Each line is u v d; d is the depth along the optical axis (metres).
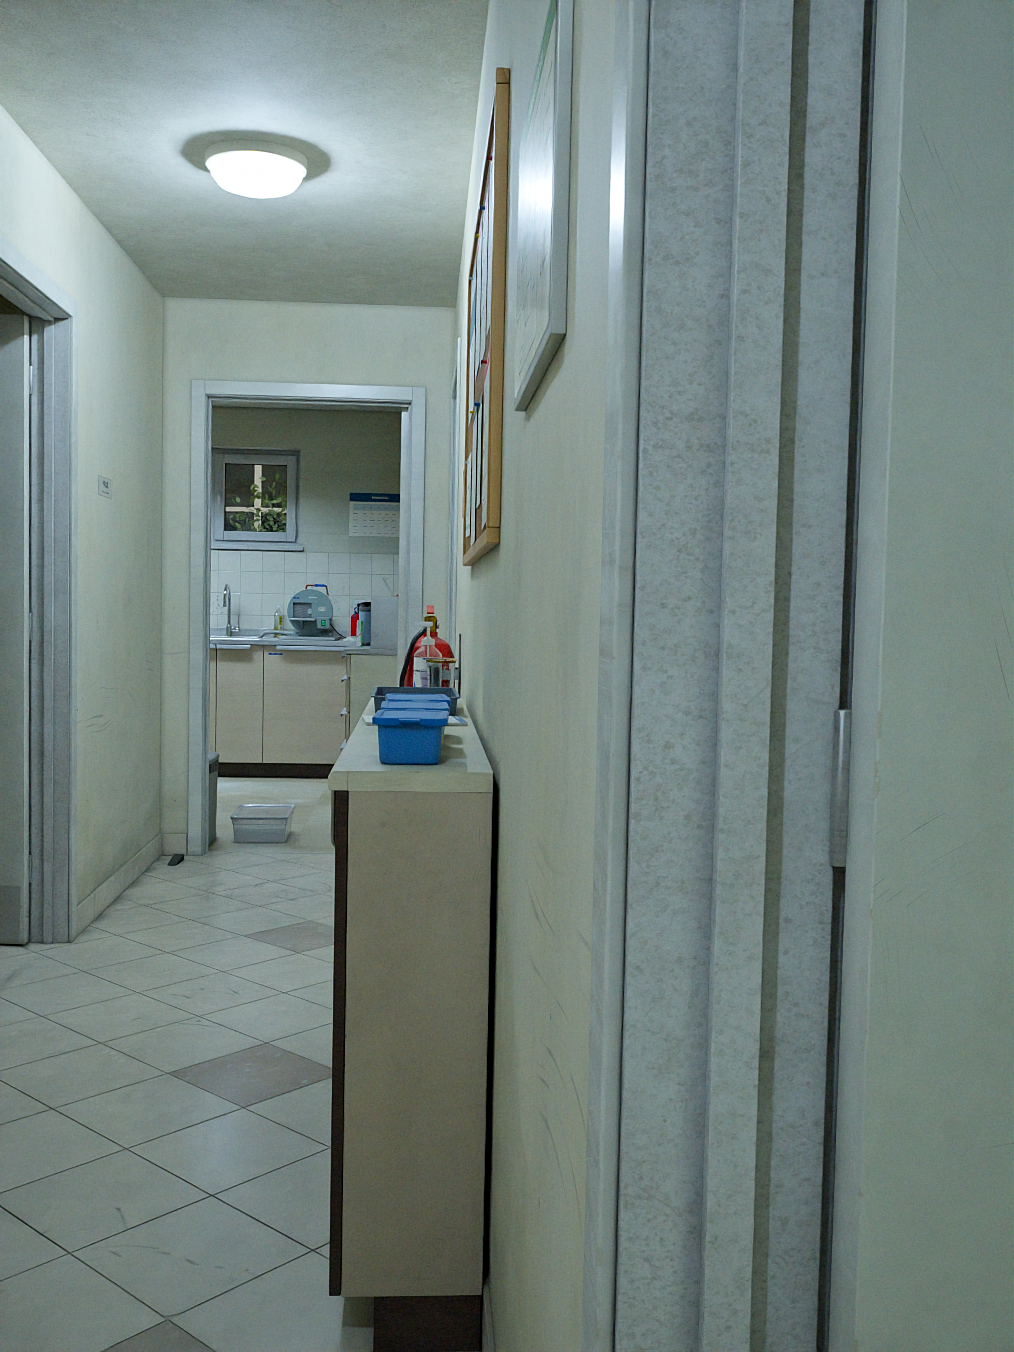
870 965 0.686
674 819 0.721
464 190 4.009
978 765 0.686
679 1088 0.730
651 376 0.706
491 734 2.153
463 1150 1.921
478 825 1.894
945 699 0.682
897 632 0.677
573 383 1.038
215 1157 2.599
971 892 0.690
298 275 5.097
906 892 0.686
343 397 5.573
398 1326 1.932
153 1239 2.261
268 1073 3.067
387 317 5.577
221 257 4.853
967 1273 0.702
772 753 0.722
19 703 4.085
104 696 4.608
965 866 0.688
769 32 0.687
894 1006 0.689
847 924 0.718
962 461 0.675
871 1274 0.696
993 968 0.693
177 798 5.637
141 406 5.123
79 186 4.049
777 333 0.697
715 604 0.715
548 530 1.226
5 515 4.053
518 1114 1.457
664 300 0.704
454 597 4.592
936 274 0.668
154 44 3.000
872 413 0.693
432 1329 1.935
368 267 4.953
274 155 3.640
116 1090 2.941
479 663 2.650
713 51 0.698
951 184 0.666
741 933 0.714
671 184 0.700
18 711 4.087
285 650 8.108
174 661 5.602
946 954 0.690
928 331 0.669
